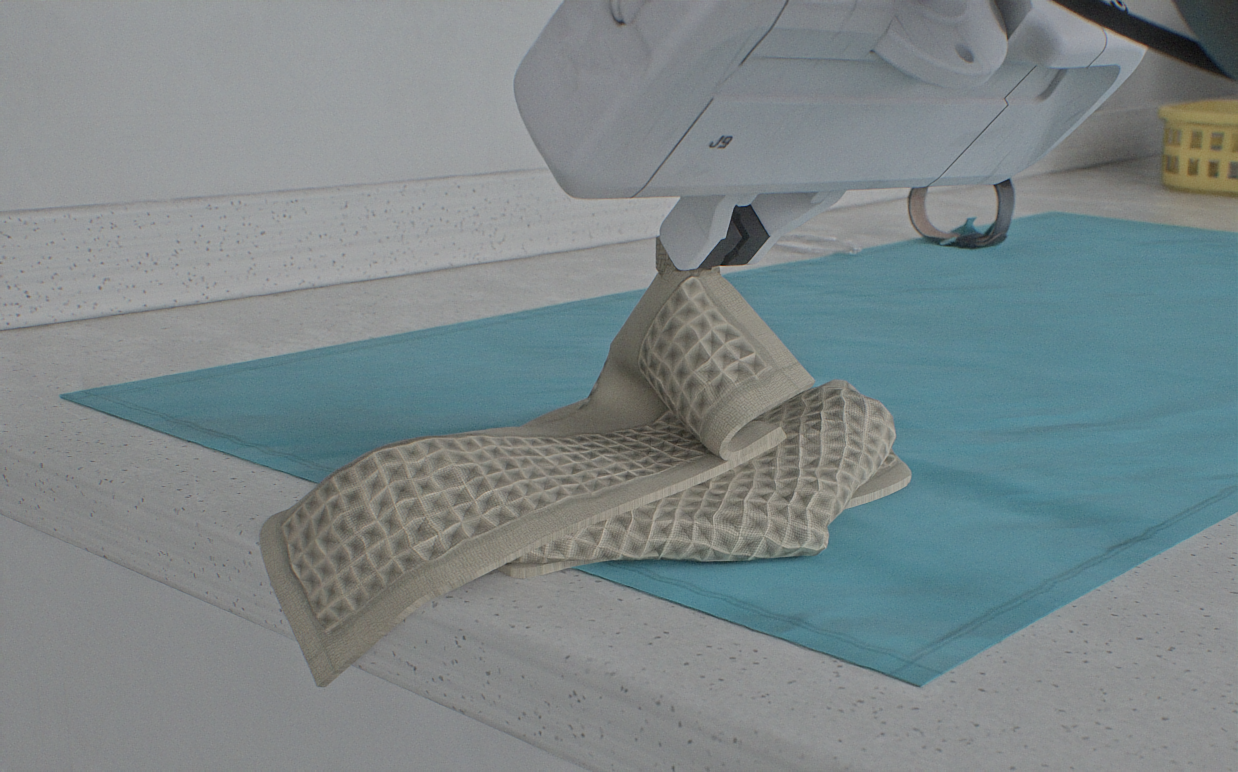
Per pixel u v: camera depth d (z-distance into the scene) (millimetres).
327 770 509
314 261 847
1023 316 855
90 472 552
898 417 657
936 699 406
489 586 466
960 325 828
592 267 948
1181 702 412
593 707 418
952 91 475
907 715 397
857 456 511
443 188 903
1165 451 624
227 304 805
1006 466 597
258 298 822
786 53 408
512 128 954
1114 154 1541
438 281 887
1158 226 1171
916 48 425
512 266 939
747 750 387
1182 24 1618
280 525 490
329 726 503
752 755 386
